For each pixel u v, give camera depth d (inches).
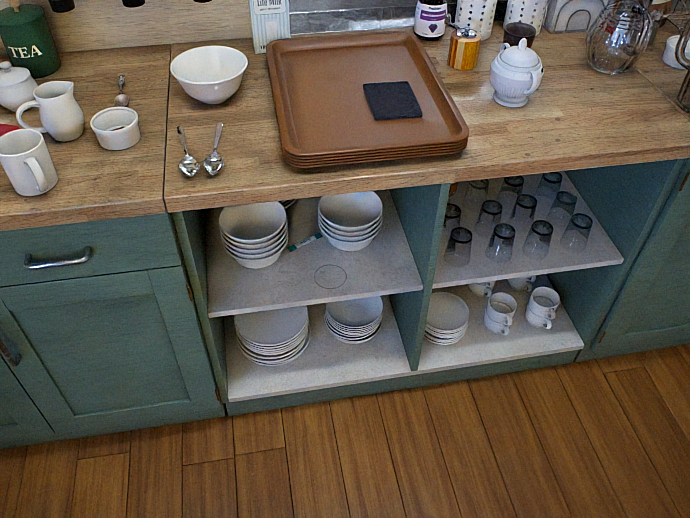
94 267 46.78
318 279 58.22
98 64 55.19
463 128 45.44
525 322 72.95
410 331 65.72
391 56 54.53
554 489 64.21
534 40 59.85
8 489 63.14
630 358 76.14
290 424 69.10
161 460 65.79
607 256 61.01
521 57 48.31
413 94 49.40
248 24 58.41
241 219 58.38
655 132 48.94
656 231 56.68
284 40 54.87
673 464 66.28
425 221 54.39
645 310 66.69
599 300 66.39
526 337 71.39
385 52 55.03
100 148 46.18
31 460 65.45
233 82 48.57
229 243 55.27
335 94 49.84
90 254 44.86
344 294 56.95
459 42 53.60
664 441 68.21
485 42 59.33
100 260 46.38
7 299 47.51
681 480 65.00
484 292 74.58
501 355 69.54
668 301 66.24
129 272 47.91
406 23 61.95
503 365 72.80
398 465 65.87
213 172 44.03
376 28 61.08
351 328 66.93
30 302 48.21
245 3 56.90
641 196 56.80
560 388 72.98
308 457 66.35
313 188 44.12
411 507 62.68
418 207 56.20
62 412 59.88
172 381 59.98
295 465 65.68
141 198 42.17
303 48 55.15
